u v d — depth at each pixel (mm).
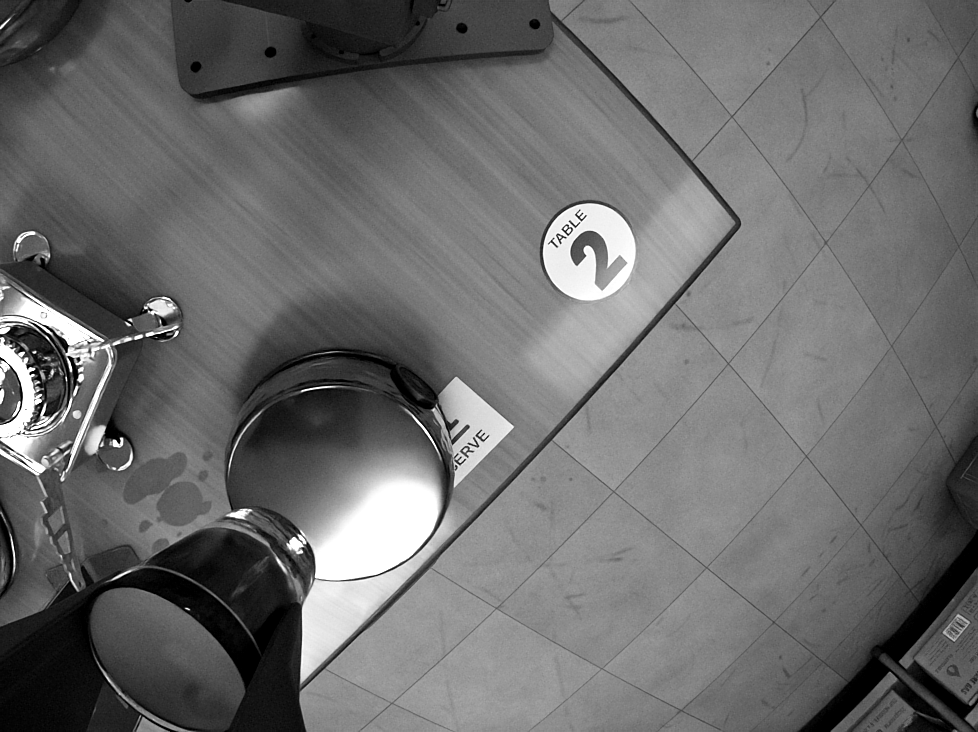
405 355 308
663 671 1411
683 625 1381
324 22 164
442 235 298
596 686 1373
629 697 1410
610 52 1023
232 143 266
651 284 327
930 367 1374
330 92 270
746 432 1275
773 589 1423
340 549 272
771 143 1129
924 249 1281
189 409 291
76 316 224
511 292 312
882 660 1561
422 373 312
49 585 294
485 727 1337
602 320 326
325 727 1245
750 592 1405
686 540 1312
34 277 226
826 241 1210
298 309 292
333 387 254
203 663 111
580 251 314
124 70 245
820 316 1250
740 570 1376
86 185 254
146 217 265
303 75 258
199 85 247
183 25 238
